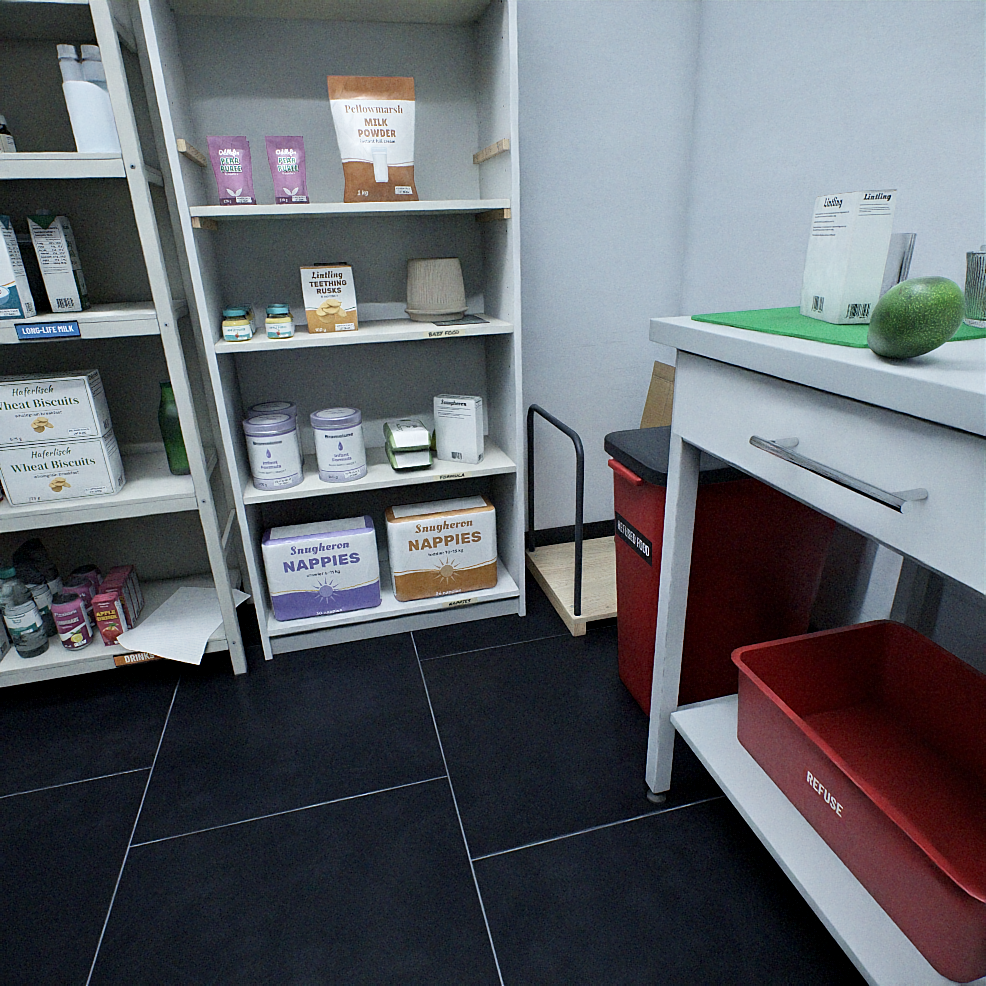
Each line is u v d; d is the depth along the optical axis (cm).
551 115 172.3
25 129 143.5
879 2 120.8
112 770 135.7
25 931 104.1
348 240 167.2
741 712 105.0
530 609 188.6
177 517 181.7
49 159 117.2
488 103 153.5
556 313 191.7
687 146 184.1
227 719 149.2
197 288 135.5
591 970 95.7
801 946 97.8
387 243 169.8
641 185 184.7
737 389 78.3
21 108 142.0
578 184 180.3
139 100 146.7
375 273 171.6
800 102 142.6
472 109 163.7
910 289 54.4
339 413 159.8
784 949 97.5
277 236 162.8
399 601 177.4
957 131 109.5
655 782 120.4
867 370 57.7
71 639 152.6
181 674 165.5
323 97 154.8
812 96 139.1
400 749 138.5
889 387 55.6
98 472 141.5
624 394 206.5
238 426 161.7
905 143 119.1
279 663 168.4
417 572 174.6
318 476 166.0
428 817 122.0
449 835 118.1
